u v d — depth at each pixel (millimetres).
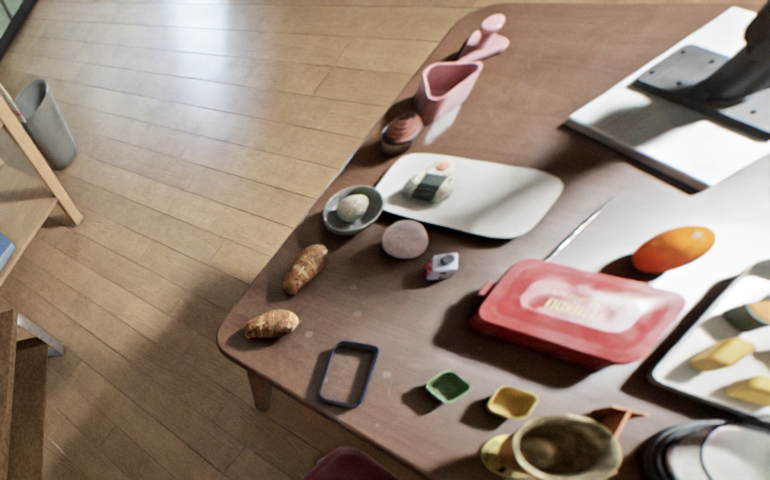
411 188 630
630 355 462
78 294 1960
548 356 531
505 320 525
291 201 1514
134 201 1914
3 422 1428
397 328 626
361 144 719
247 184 1625
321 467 875
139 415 1637
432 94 673
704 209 490
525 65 618
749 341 429
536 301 510
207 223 1679
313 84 1577
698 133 498
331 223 699
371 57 1483
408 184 630
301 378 680
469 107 644
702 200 492
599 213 537
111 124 2116
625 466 475
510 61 630
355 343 633
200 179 1747
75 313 1942
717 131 490
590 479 419
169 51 2020
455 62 624
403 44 1434
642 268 494
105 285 1885
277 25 1726
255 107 1688
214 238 1646
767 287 450
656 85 520
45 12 2696
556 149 576
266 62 1711
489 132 623
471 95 647
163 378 1619
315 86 1571
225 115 1757
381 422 608
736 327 453
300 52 1639
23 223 1950
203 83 1861
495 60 641
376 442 607
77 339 1898
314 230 726
